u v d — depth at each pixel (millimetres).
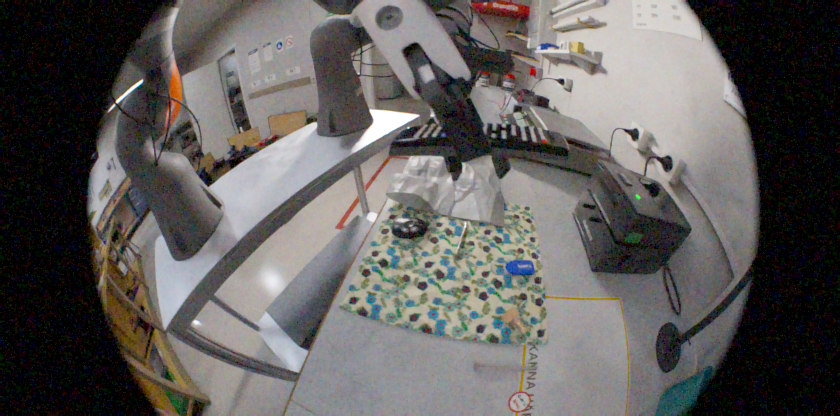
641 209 171
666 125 234
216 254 290
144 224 1339
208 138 2395
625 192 197
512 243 307
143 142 109
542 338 194
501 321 217
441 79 146
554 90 1026
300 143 665
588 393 124
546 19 784
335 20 442
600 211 260
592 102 612
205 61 1805
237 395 498
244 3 1134
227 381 538
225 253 296
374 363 182
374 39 115
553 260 281
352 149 597
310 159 562
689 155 168
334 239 1137
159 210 191
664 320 151
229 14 1196
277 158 587
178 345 508
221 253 294
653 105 268
